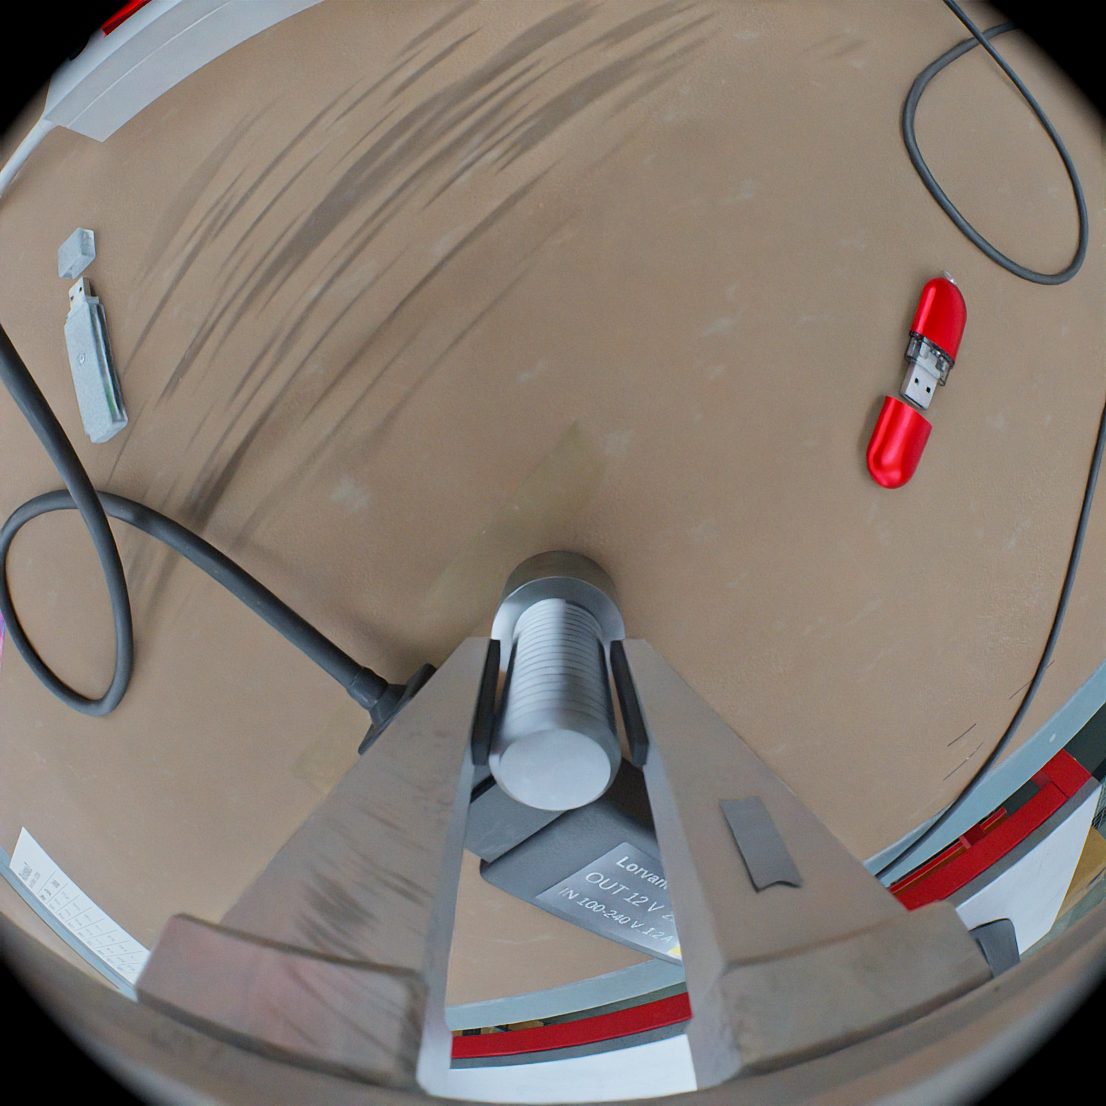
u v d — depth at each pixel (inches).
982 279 4.17
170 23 2.27
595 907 5.14
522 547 5.15
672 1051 11.53
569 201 4.19
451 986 7.76
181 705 5.84
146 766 6.27
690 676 5.55
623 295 4.46
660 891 5.05
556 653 3.46
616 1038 11.95
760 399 4.71
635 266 4.38
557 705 2.89
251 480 4.96
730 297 4.44
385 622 5.39
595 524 5.08
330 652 4.79
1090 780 9.15
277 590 5.31
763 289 4.40
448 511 5.05
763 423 4.78
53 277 4.06
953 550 5.13
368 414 4.78
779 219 4.18
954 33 2.95
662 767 2.43
